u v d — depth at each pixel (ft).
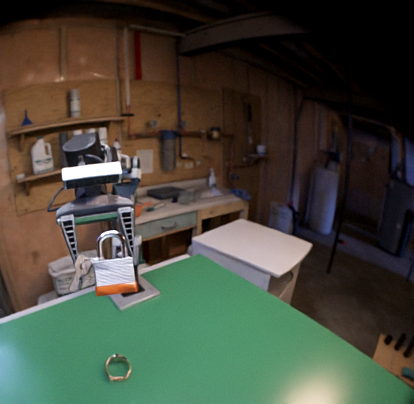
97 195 1.332
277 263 3.797
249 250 4.195
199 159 7.621
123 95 5.473
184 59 5.794
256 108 7.960
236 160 8.516
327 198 10.898
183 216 6.117
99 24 4.095
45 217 5.952
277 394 1.732
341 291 7.528
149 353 2.218
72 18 3.702
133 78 5.515
